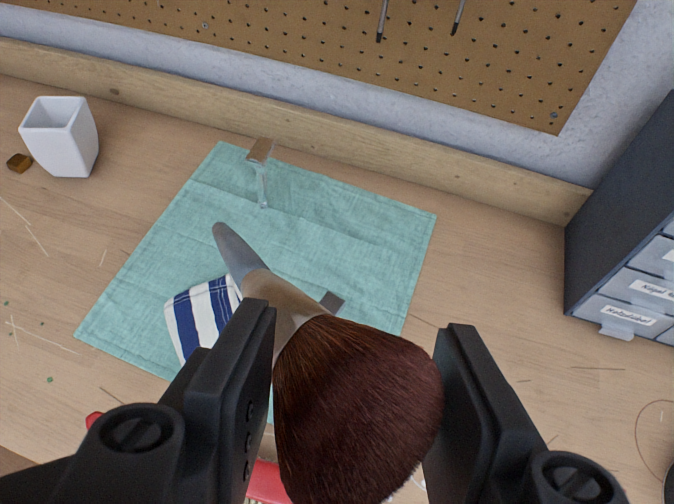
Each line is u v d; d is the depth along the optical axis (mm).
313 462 78
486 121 617
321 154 712
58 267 565
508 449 62
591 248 569
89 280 560
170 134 716
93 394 482
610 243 521
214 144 712
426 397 78
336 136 674
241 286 157
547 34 478
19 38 734
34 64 728
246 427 75
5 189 626
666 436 512
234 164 690
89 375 494
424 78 567
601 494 56
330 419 80
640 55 483
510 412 66
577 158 618
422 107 630
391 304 580
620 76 510
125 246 593
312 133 682
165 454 52
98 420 56
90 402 477
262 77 667
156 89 699
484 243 651
